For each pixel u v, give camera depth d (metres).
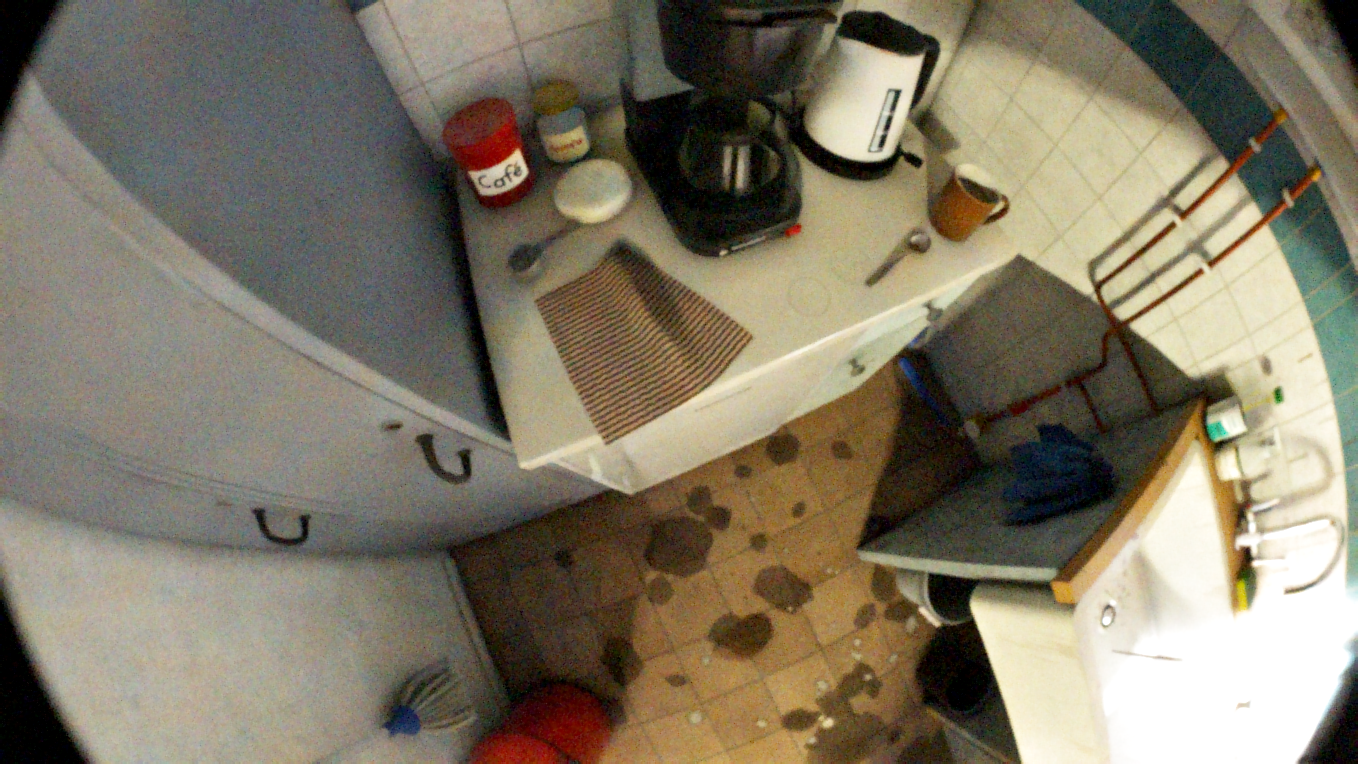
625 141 0.608
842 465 1.313
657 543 1.232
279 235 0.182
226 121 0.128
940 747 0.931
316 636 0.522
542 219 0.572
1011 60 0.643
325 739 0.379
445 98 0.506
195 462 0.215
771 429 1.207
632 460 0.746
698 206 0.527
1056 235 0.754
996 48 0.660
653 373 0.489
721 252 0.529
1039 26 0.526
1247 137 0.218
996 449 1.206
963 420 1.341
